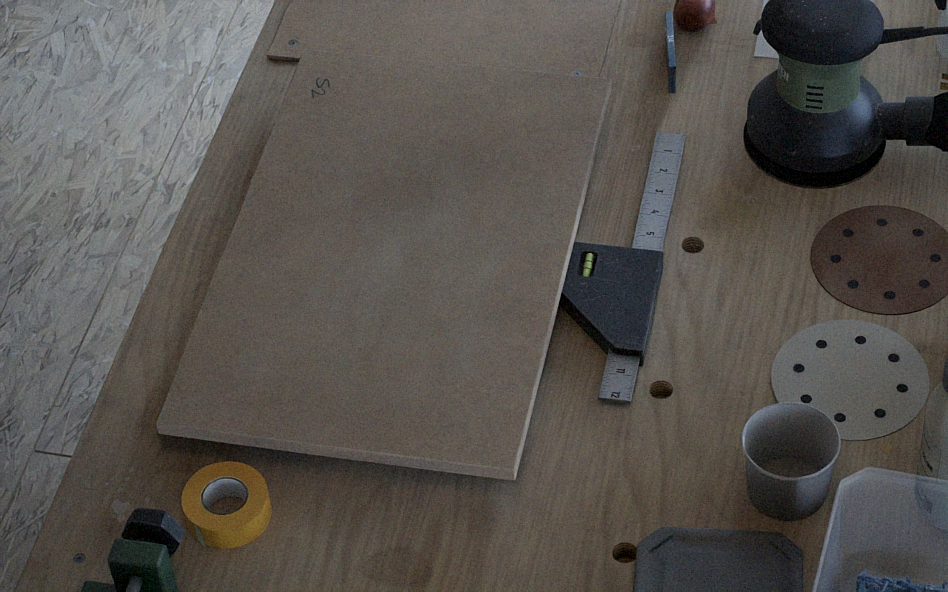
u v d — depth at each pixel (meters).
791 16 1.806
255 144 1.936
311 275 1.769
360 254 1.784
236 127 1.952
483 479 1.665
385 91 1.923
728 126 1.934
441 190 1.834
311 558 1.617
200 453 1.690
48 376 2.894
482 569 1.606
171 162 3.180
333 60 1.955
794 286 1.797
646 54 2.005
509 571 1.604
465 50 2.009
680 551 1.601
